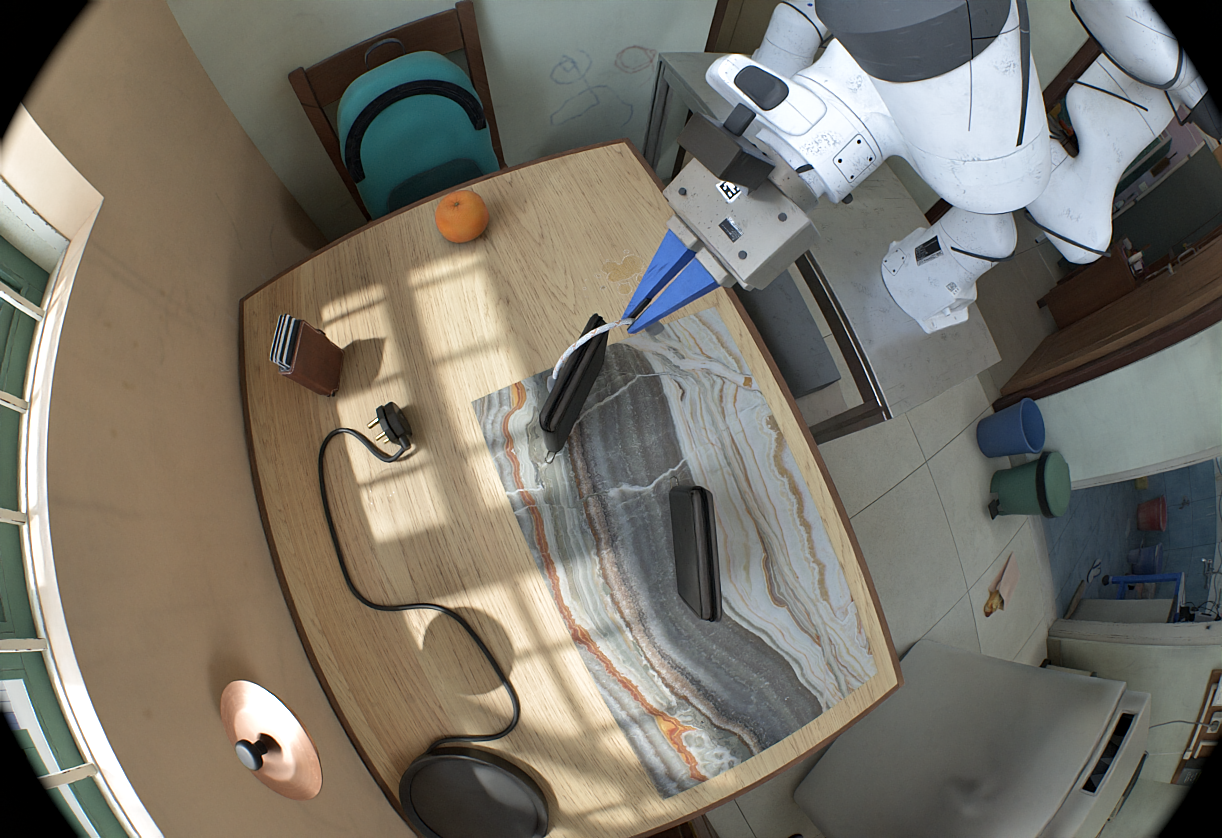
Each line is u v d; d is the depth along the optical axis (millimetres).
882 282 576
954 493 1252
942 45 72
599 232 490
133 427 206
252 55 325
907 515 1216
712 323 471
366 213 799
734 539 417
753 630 395
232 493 344
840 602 408
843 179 206
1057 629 1080
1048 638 1121
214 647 222
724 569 409
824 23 106
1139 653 508
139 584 163
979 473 1283
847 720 375
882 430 1278
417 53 438
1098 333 894
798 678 385
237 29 250
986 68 71
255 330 425
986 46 61
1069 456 983
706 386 452
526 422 427
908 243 529
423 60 438
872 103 165
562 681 371
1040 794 265
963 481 1267
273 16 281
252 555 341
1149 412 561
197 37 195
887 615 1132
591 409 436
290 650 330
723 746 362
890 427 1284
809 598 407
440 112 532
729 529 419
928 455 1275
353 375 424
